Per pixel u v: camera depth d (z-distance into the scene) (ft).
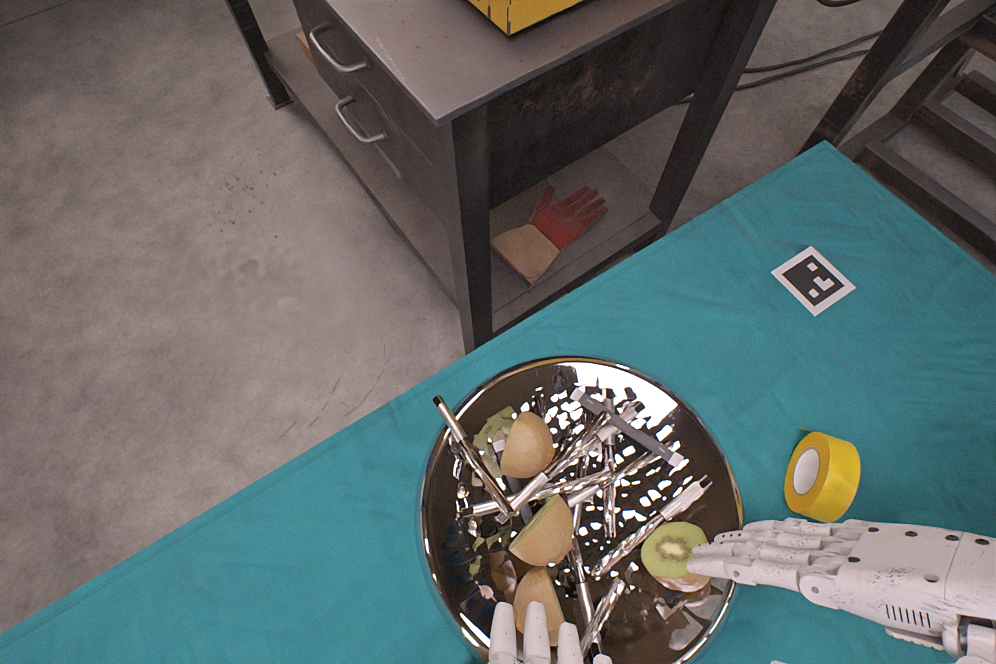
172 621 1.442
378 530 1.545
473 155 2.164
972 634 0.767
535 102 2.428
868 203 2.067
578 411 1.648
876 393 1.724
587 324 1.837
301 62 5.056
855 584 0.884
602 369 1.657
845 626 1.432
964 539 0.907
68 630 1.433
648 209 4.271
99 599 1.466
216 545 1.527
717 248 1.975
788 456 1.635
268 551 1.520
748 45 2.882
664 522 1.511
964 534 0.921
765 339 1.810
